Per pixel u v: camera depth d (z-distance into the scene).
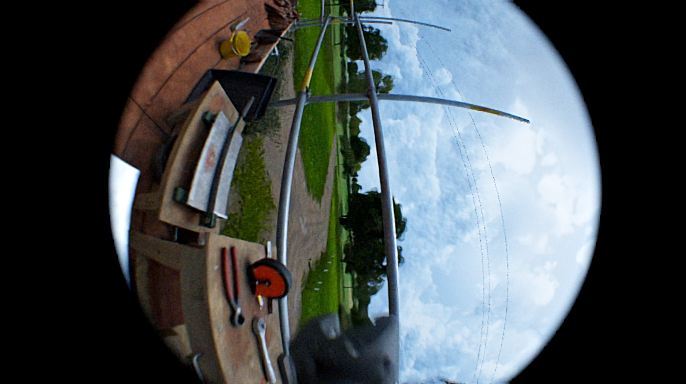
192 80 0.649
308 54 12.718
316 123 18.134
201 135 0.511
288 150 0.867
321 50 19.300
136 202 0.359
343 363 0.070
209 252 0.267
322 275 17.404
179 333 0.318
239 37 0.850
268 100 0.988
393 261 0.677
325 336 0.103
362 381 0.060
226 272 0.295
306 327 0.117
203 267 0.251
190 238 0.627
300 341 0.091
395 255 0.689
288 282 0.398
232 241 0.356
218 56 0.814
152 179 0.483
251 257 0.433
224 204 0.595
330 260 24.565
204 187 0.478
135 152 0.351
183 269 0.256
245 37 0.879
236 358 0.224
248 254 0.420
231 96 0.853
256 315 0.382
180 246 0.294
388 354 0.093
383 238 48.014
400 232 49.749
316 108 17.871
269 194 7.020
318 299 14.228
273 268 0.393
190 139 0.451
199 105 0.476
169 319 0.273
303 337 0.098
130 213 0.325
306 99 1.096
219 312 0.243
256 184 5.826
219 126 0.544
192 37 0.483
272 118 4.027
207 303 0.223
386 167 0.835
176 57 0.441
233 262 0.338
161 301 0.271
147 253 0.270
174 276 0.376
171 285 0.347
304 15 9.620
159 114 0.468
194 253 0.273
